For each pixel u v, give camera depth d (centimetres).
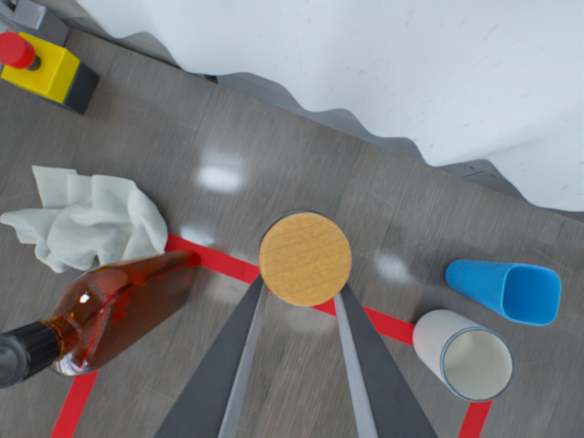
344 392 33.2
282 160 34.1
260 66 32.2
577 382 33.3
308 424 33.1
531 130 22.2
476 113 23.7
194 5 23.7
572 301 33.6
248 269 33.7
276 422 33.1
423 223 33.9
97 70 34.5
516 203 33.9
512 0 14.1
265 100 65.6
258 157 34.1
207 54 30.3
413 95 24.1
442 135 29.0
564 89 16.9
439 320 29.7
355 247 33.8
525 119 20.3
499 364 27.6
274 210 33.9
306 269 11.2
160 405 33.2
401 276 33.7
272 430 33.1
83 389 33.2
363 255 33.8
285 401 33.2
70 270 33.7
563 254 33.8
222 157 34.1
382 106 28.2
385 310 33.5
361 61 24.7
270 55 29.3
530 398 33.2
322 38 21.4
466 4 15.2
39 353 13.0
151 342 33.4
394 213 33.9
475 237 33.8
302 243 11.2
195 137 34.2
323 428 33.1
